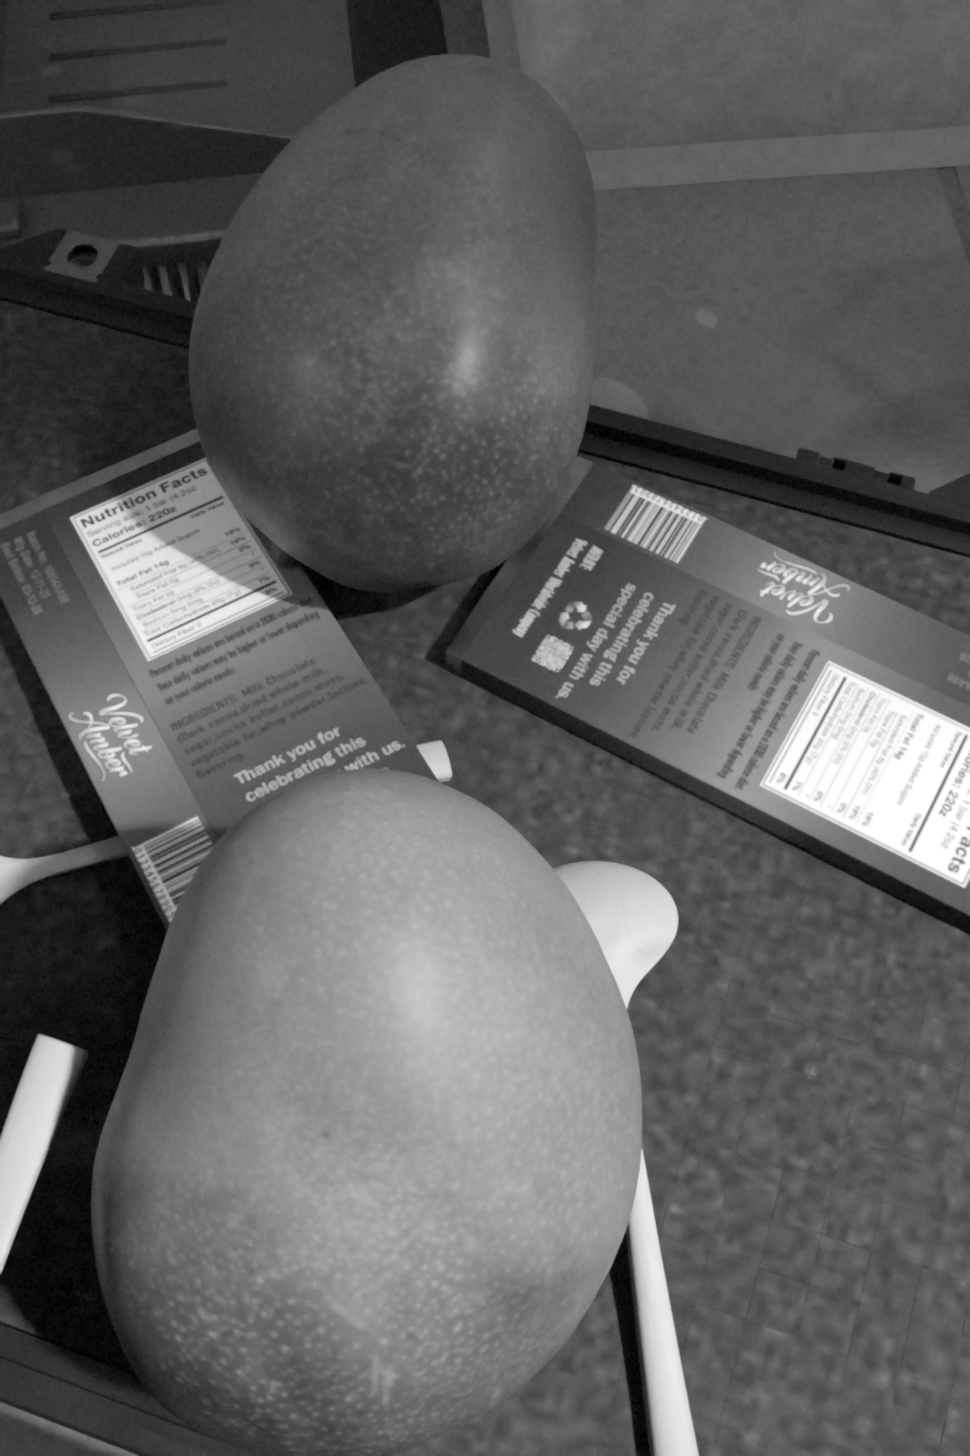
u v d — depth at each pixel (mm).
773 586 447
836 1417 354
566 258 397
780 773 419
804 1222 374
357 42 732
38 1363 359
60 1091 328
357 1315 275
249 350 387
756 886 414
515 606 443
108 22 745
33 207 608
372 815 286
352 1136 270
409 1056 269
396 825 285
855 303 667
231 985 276
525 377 384
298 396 381
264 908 276
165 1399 296
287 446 387
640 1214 365
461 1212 276
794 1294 367
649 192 697
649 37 641
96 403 489
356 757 410
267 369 384
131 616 437
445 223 377
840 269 676
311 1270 273
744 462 470
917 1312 365
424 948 273
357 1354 278
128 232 604
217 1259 276
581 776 429
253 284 389
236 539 450
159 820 403
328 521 394
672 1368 353
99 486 462
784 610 443
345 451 381
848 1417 354
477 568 411
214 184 616
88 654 431
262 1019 272
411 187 378
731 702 429
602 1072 295
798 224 688
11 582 445
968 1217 375
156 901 391
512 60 724
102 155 676
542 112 394
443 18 751
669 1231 373
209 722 418
